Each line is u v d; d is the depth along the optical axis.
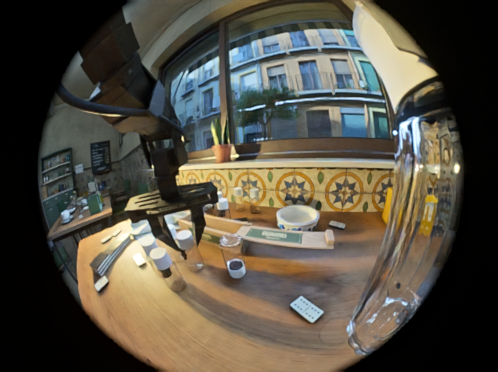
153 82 0.088
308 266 0.204
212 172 0.671
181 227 0.338
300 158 0.543
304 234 0.245
